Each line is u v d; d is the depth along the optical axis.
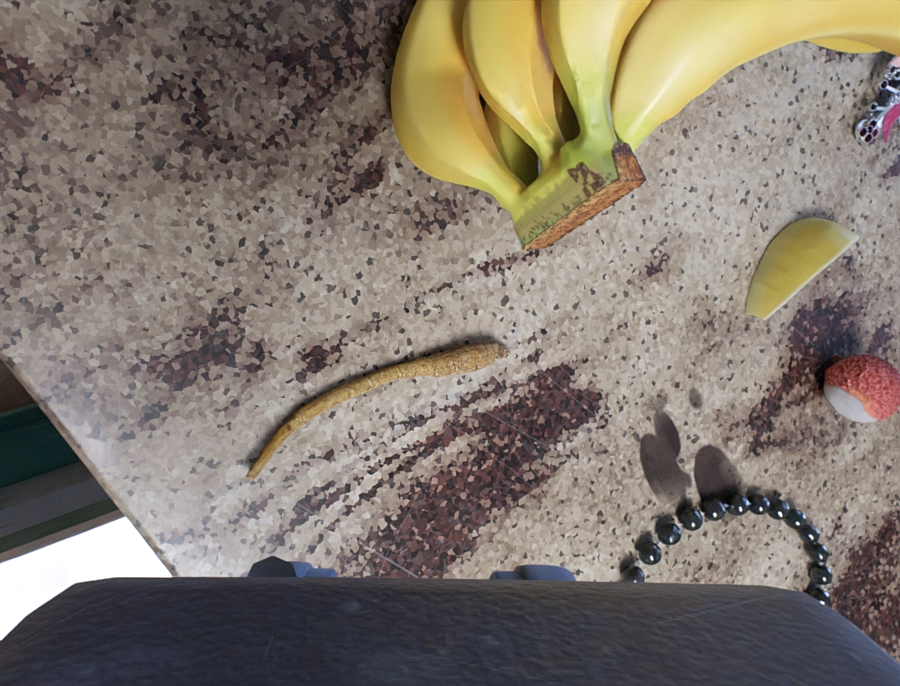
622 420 0.343
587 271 0.327
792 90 0.358
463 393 0.311
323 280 0.282
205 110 0.259
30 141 0.241
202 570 0.278
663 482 0.356
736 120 0.348
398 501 0.305
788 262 0.351
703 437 0.363
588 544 0.344
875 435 0.408
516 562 0.330
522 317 0.317
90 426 0.257
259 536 0.284
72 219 0.248
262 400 0.279
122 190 0.252
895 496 0.419
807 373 0.384
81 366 0.254
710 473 0.366
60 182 0.245
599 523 0.345
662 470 0.355
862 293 0.392
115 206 0.252
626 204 0.330
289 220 0.275
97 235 0.251
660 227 0.339
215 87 0.260
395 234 0.291
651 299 0.342
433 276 0.299
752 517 0.381
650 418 0.349
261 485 0.282
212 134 0.261
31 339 0.247
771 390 0.376
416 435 0.305
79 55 0.243
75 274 0.250
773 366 0.375
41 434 0.884
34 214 0.243
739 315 0.362
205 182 0.262
